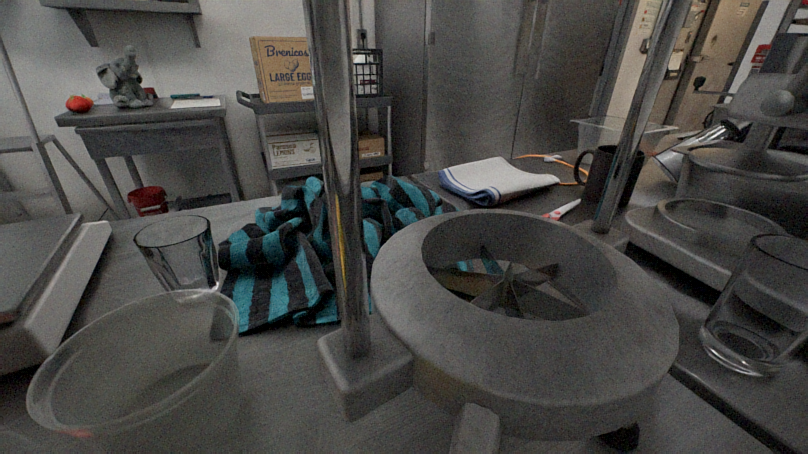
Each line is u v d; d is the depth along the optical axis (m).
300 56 1.722
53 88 1.728
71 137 1.843
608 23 2.111
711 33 3.692
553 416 0.118
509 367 0.122
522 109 2.119
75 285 0.356
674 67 3.788
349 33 0.081
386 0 2.005
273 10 1.982
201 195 2.261
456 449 0.124
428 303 0.146
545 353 0.124
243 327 0.331
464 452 0.122
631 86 3.647
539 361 0.122
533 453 0.235
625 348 0.128
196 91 1.994
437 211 0.480
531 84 2.062
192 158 2.141
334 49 0.080
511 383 0.119
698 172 0.560
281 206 0.472
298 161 1.995
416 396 0.273
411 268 0.165
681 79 3.964
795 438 0.246
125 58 1.464
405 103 2.051
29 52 1.637
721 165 0.383
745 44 2.581
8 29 1.576
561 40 2.013
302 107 1.772
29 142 1.465
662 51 0.171
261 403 0.266
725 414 0.275
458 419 0.130
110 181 1.611
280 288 0.384
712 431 0.250
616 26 3.323
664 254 0.427
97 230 0.443
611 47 3.407
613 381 0.120
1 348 0.268
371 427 0.250
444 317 0.139
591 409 0.117
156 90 1.912
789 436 0.247
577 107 2.323
